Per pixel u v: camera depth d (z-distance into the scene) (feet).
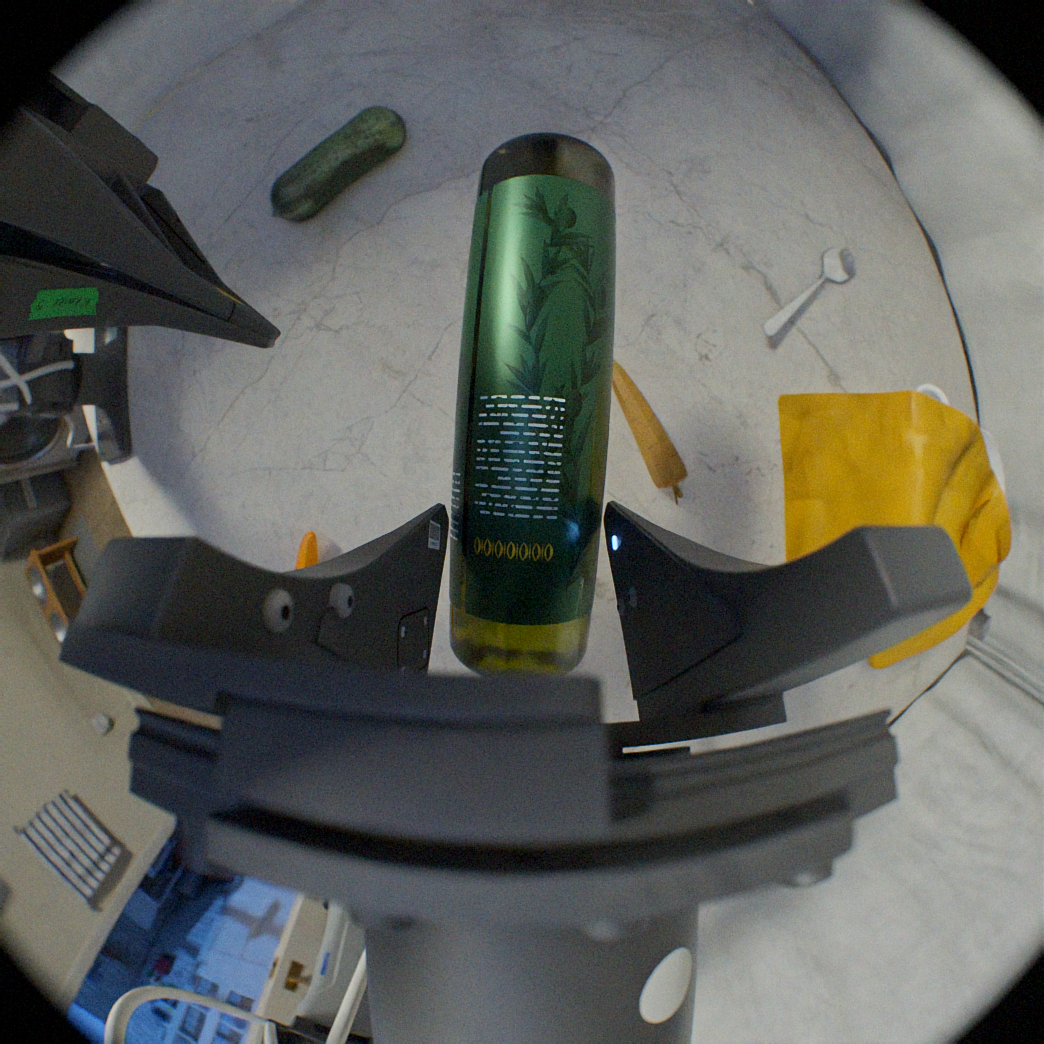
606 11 0.589
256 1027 1.007
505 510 0.427
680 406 1.059
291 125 0.731
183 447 1.038
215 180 0.764
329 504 1.112
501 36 0.652
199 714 4.701
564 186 0.353
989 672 1.223
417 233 0.903
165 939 4.210
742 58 0.635
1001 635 1.192
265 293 0.922
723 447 1.093
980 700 1.141
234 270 0.887
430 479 1.102
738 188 0.852
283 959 1.821
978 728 1.052
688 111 0.762
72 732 2.965
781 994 0.669
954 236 0.691
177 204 0.768
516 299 0.384
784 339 0.997
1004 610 1.178
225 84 0.589
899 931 0.575
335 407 1.035
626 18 0.600
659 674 0.302
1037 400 0.657
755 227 0.892
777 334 0.994
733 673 0.190
